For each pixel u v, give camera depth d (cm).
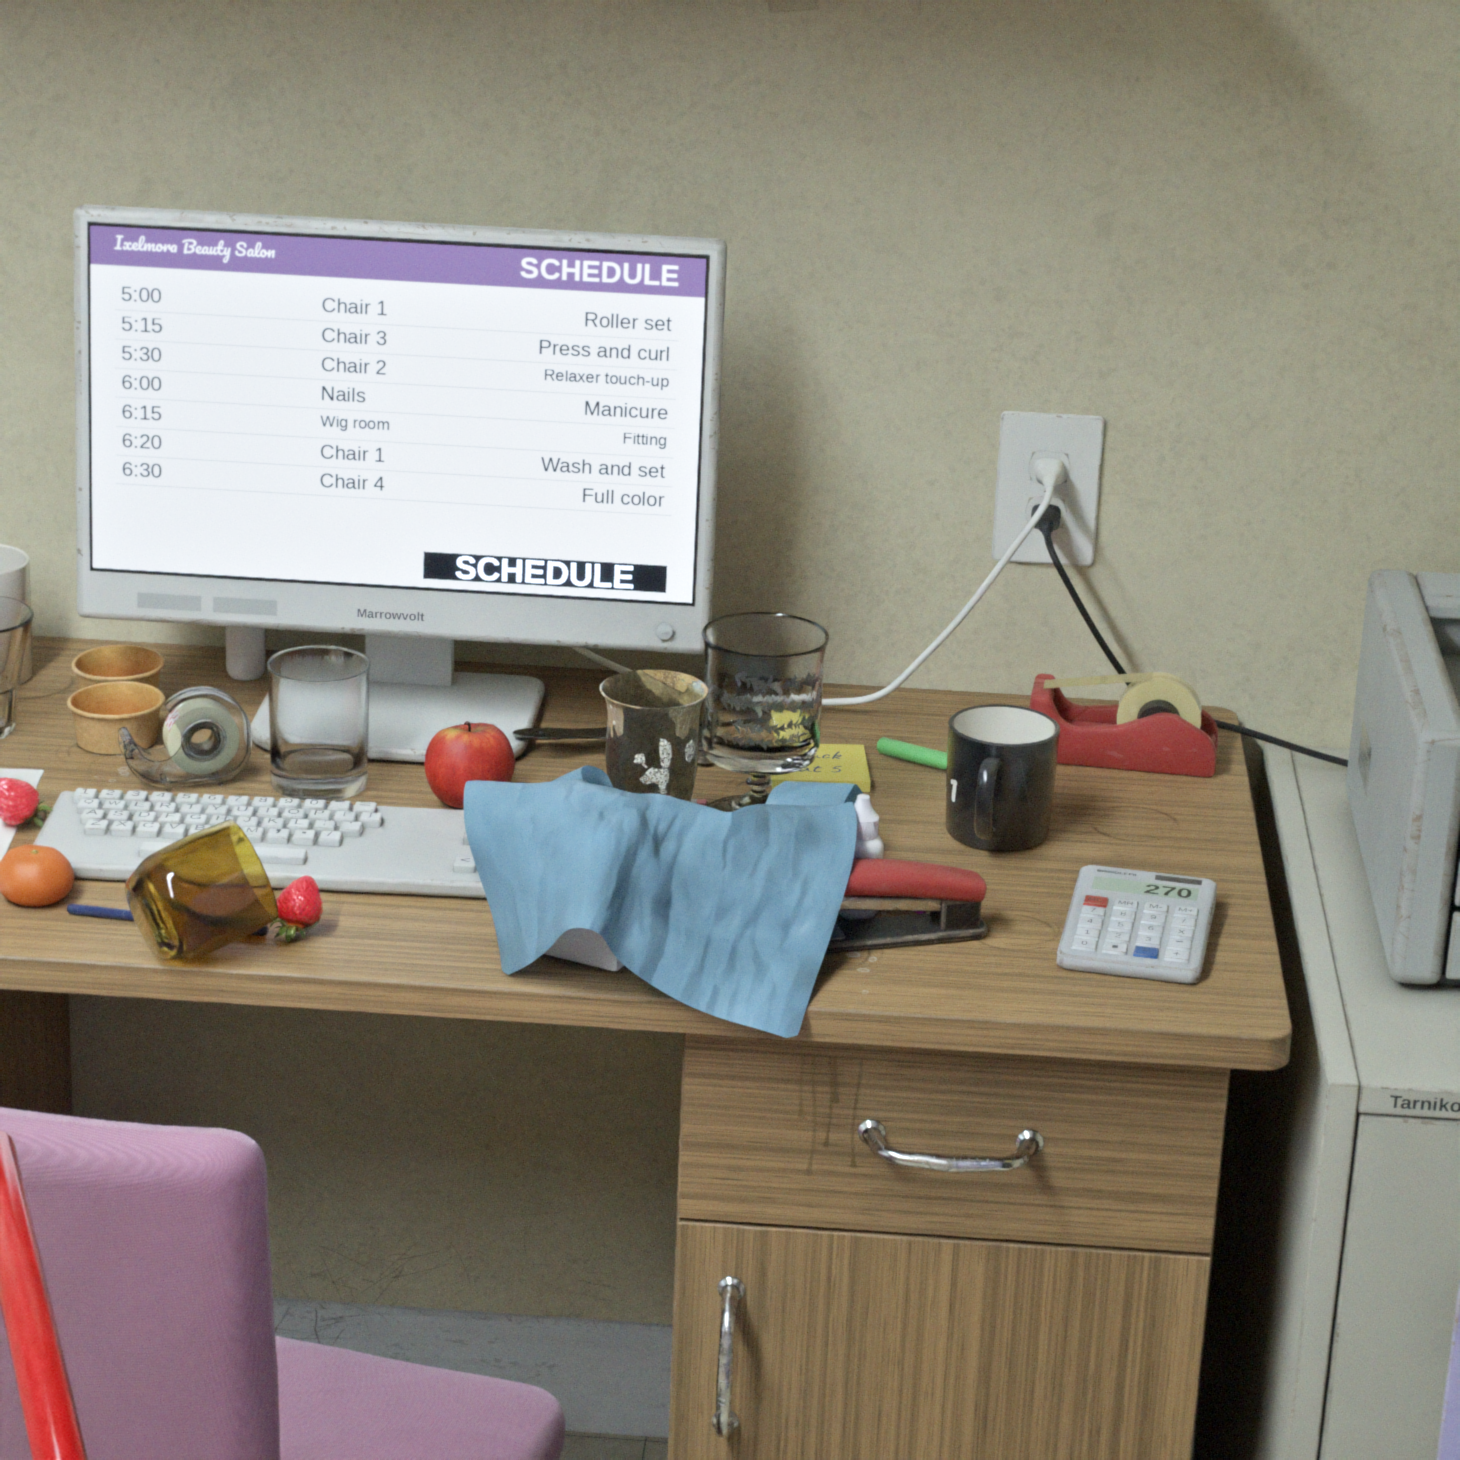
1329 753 297.4
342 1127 318.7
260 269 272.7
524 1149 318.3
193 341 274.6
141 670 291.4
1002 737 272.5
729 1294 253.3
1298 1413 251.1
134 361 275.4
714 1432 259.1
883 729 290.4
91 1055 317.7
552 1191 319.7
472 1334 324.1
